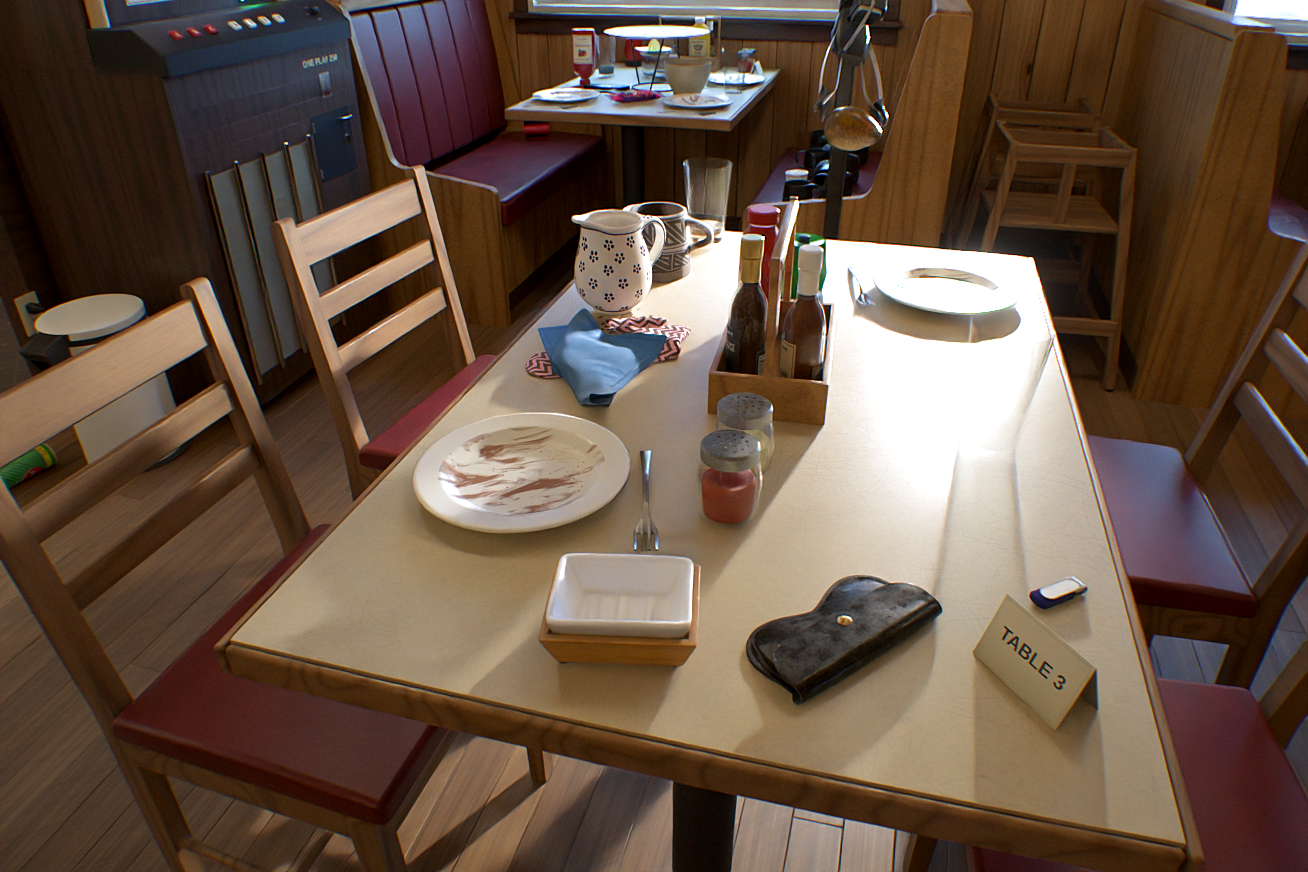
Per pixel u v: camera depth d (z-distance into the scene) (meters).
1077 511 0.870
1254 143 2.226
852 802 0.595
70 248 2.362
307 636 0.721
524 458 0.947
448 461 0.926
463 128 3.521
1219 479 2.275
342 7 2.711
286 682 0.705
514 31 3.734
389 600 0.760
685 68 2.836
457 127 3.474
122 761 1.091
